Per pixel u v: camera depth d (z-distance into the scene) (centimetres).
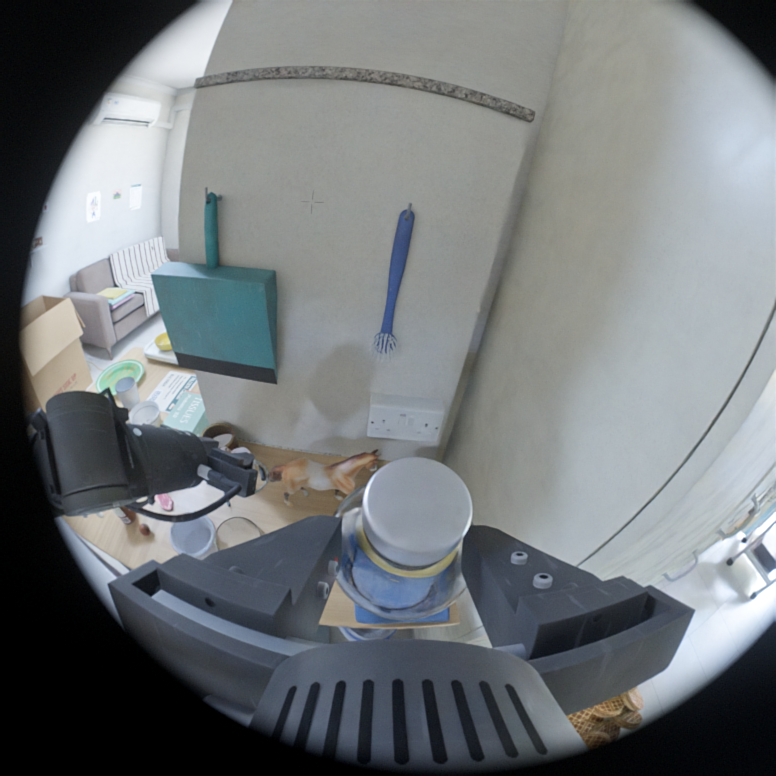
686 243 17.1
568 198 33.9
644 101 18.8
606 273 26.8
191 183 32.2
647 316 21.2
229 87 25.8
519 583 7.2
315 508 50.8
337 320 49.0
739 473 20.8
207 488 44.5
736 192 11.9
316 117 32.4
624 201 23.9
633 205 22.7
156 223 234.5
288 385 53.7
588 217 29.8
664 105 16.5
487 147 38.5
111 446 9.5
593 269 28.9
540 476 33.2
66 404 6.9
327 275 44.9
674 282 18.5
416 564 9.1
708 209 14.6
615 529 20.0
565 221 34.6
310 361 52.0
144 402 60.2
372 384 56.3
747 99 8.1
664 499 16.4
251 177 34.8
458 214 43.4
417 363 55.5
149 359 82.5
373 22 28.3
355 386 56.0
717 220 14.0
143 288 185.1
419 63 34.0
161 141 184.0
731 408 12.8
